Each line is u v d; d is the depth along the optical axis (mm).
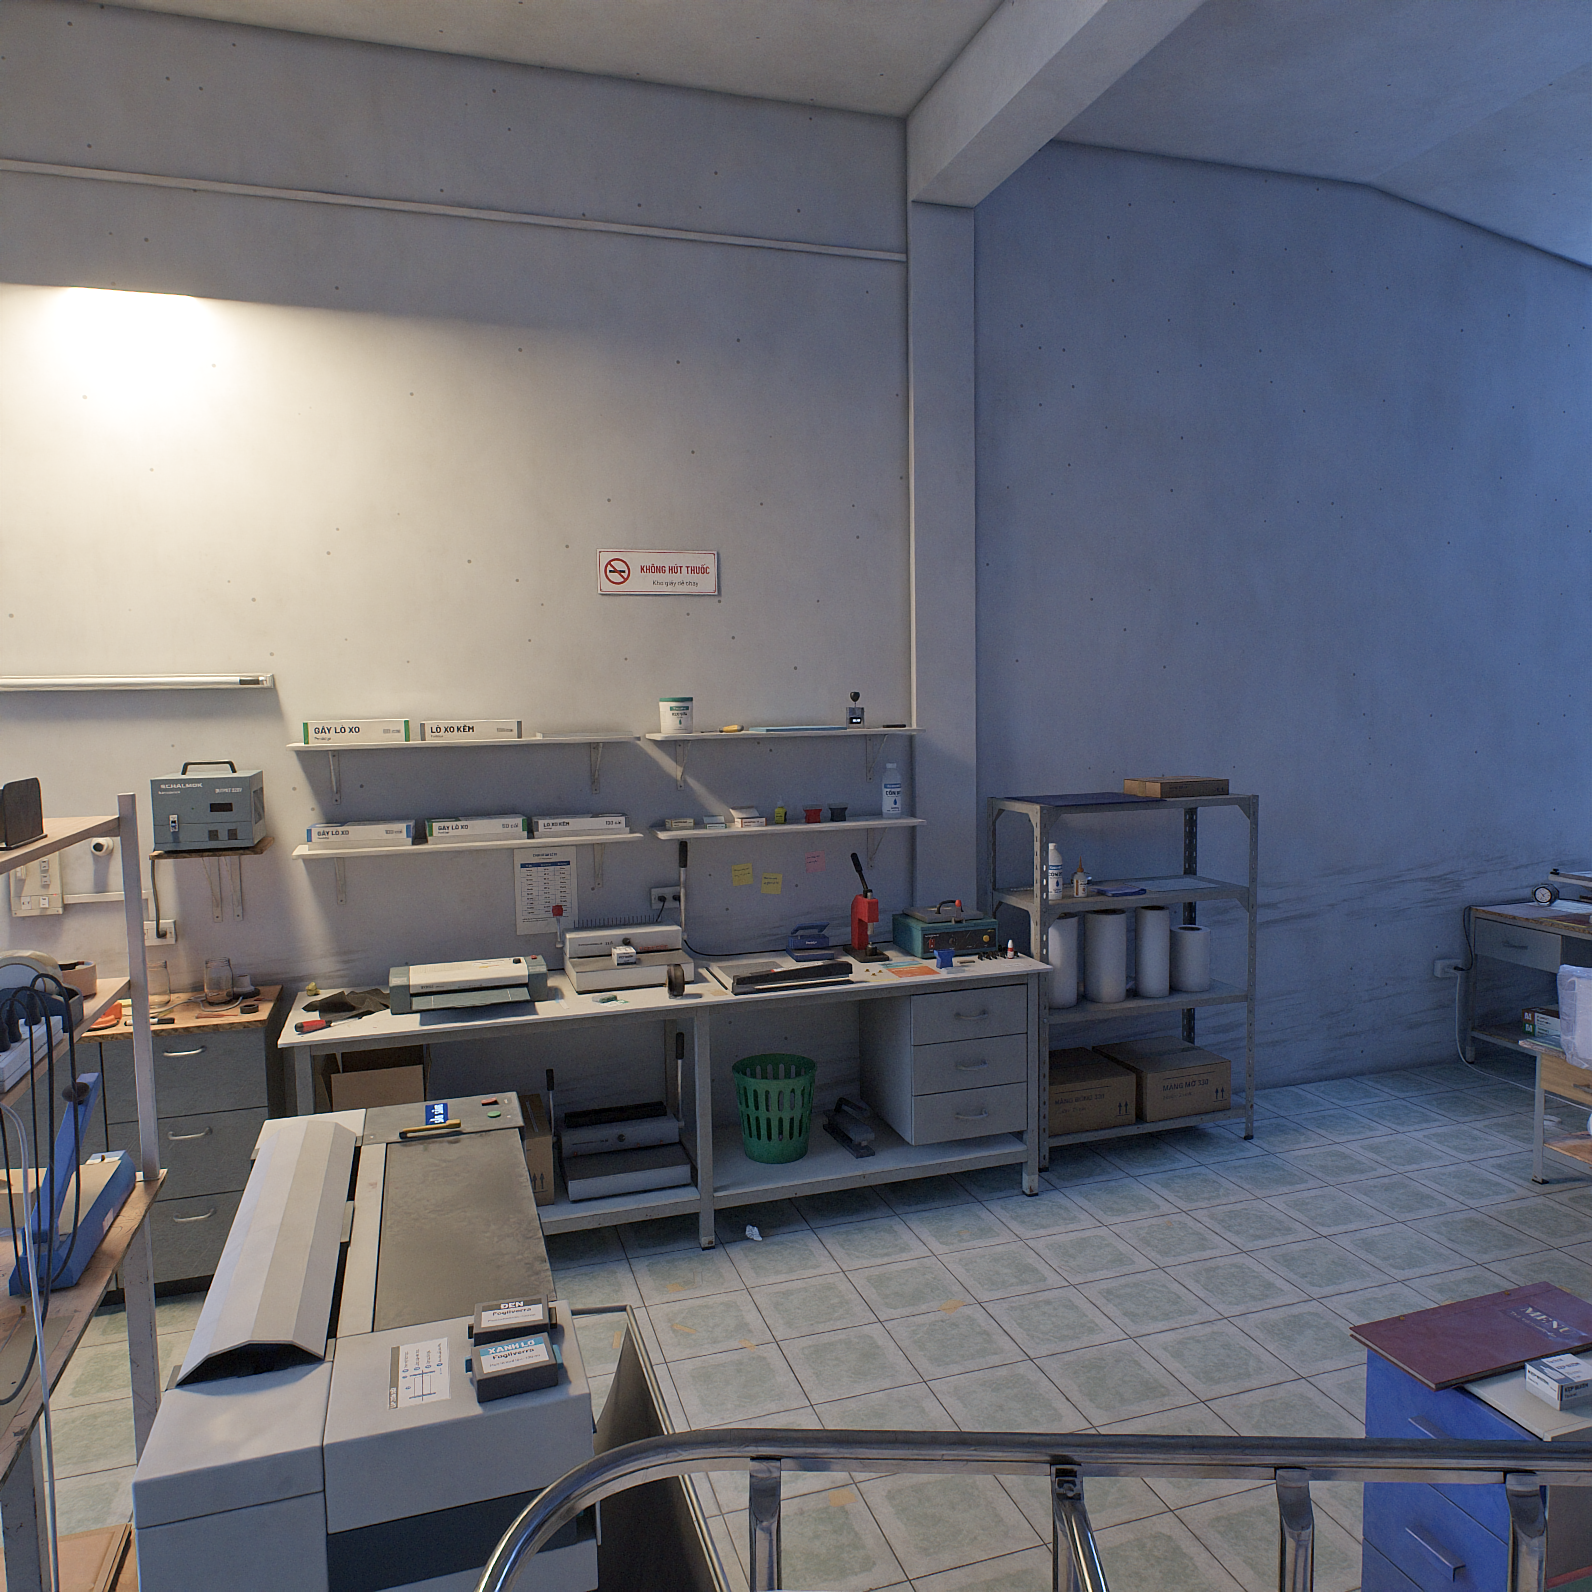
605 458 4002
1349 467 4942
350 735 3647
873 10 3560
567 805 4052
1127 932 4781
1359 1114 4739
